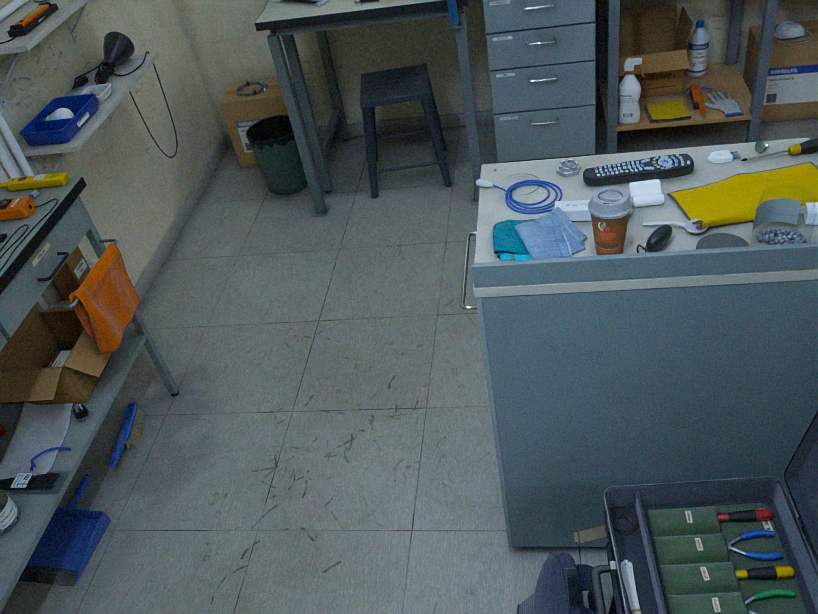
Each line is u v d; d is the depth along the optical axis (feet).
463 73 9.587
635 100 10.257
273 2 9.838
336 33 11.833
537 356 4.917
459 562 6.578
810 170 4.956
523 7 9.374
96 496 7.770
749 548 4.634
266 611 6.507
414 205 11.015
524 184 5.358
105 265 7.024
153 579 6.920
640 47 11.228
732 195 4.885
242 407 8.421
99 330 6.900
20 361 7.435
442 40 11.738
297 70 10.378
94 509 7.645
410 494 7.195
